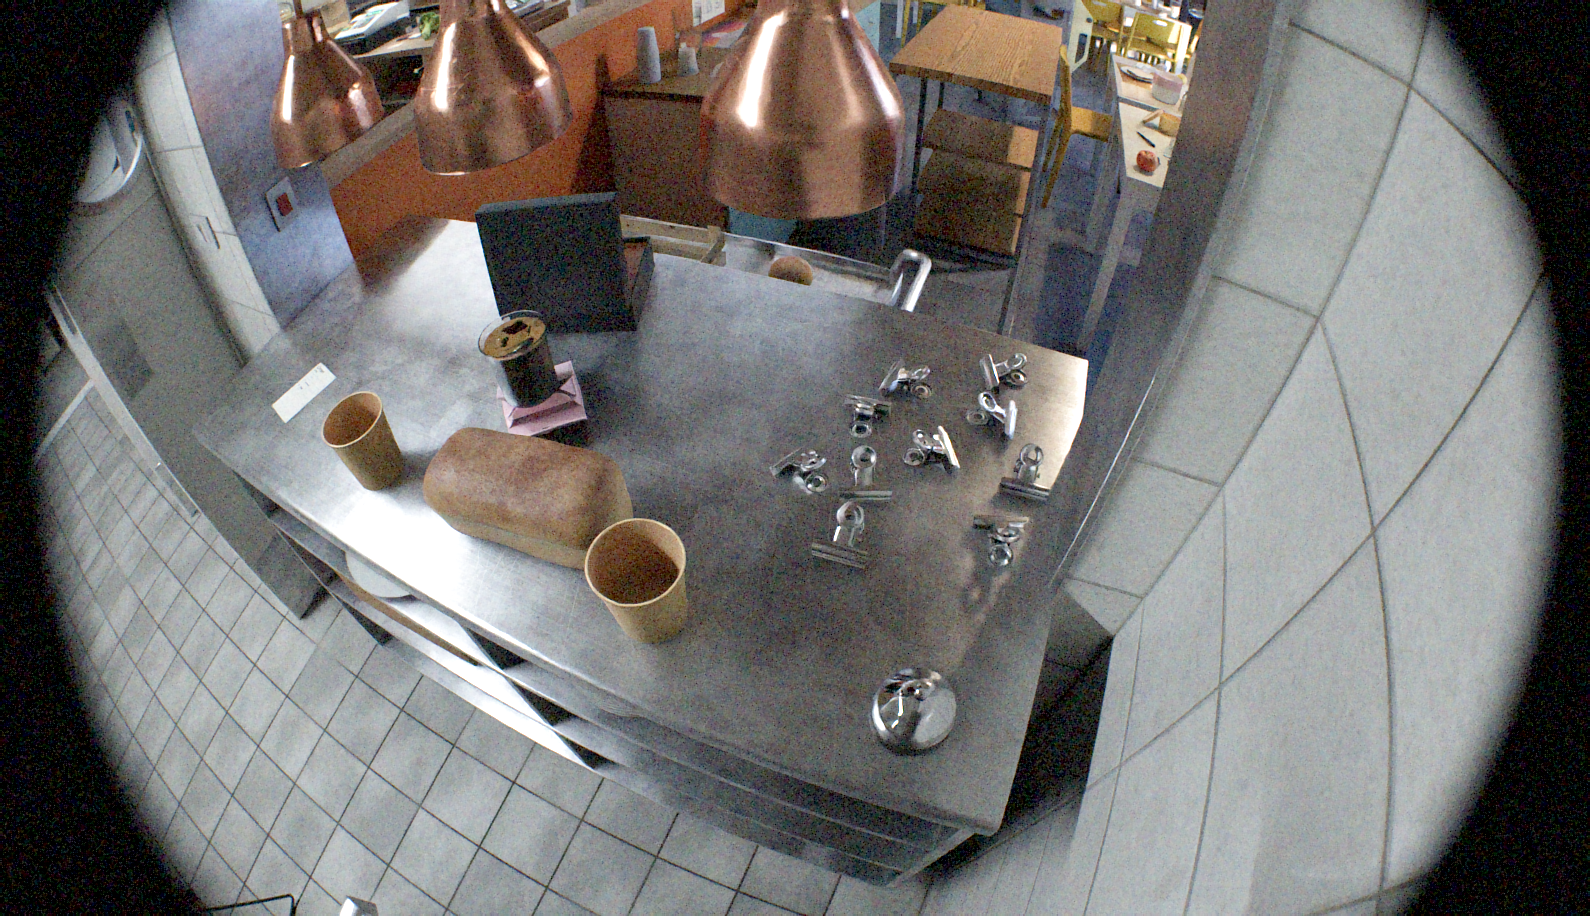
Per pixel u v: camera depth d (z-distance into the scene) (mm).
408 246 1214
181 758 1295
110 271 849
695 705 648
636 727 903
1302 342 423
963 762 606
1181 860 362
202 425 892
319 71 639
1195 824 369
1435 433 232
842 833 1031
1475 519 185
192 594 1691
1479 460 189
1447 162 221
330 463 841
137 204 870
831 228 3009
